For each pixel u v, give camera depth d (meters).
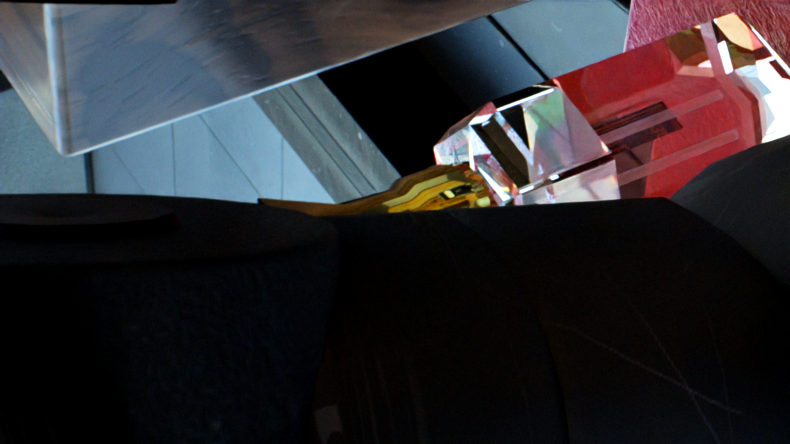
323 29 0.483
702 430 0.086
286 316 0.074
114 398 0.069
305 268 0.075
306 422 0.076
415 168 0.675
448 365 0.080
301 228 0.079
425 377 0.079
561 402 0.083
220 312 0.071
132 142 2.867
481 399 0.080
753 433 0.088
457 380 0.080
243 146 2.513
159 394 0.070
